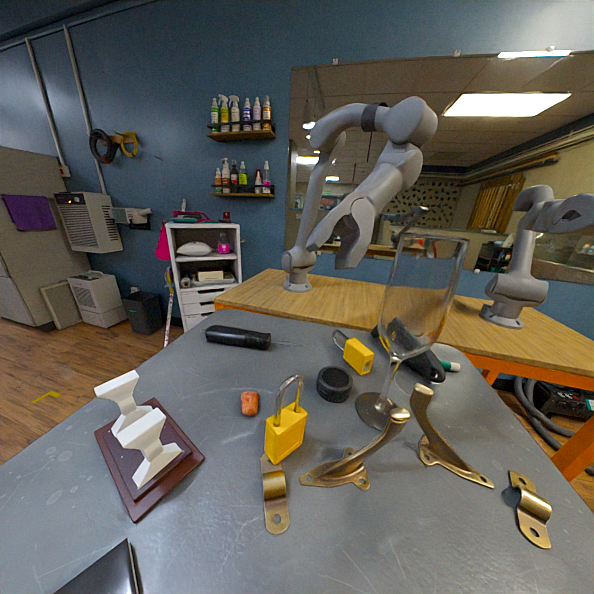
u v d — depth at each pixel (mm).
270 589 121
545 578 126
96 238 1639
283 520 152
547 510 151
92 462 180
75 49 1295
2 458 863
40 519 141
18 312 1693
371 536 147
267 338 358
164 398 253
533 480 182
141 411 211
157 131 1377
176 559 130
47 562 122
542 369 406
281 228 1424
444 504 165
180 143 1371
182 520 149
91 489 161
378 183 354
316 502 165
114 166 1567
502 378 1416
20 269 1574
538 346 452
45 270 1728
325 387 259
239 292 671
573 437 463
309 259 690
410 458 201
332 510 161
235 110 1143
